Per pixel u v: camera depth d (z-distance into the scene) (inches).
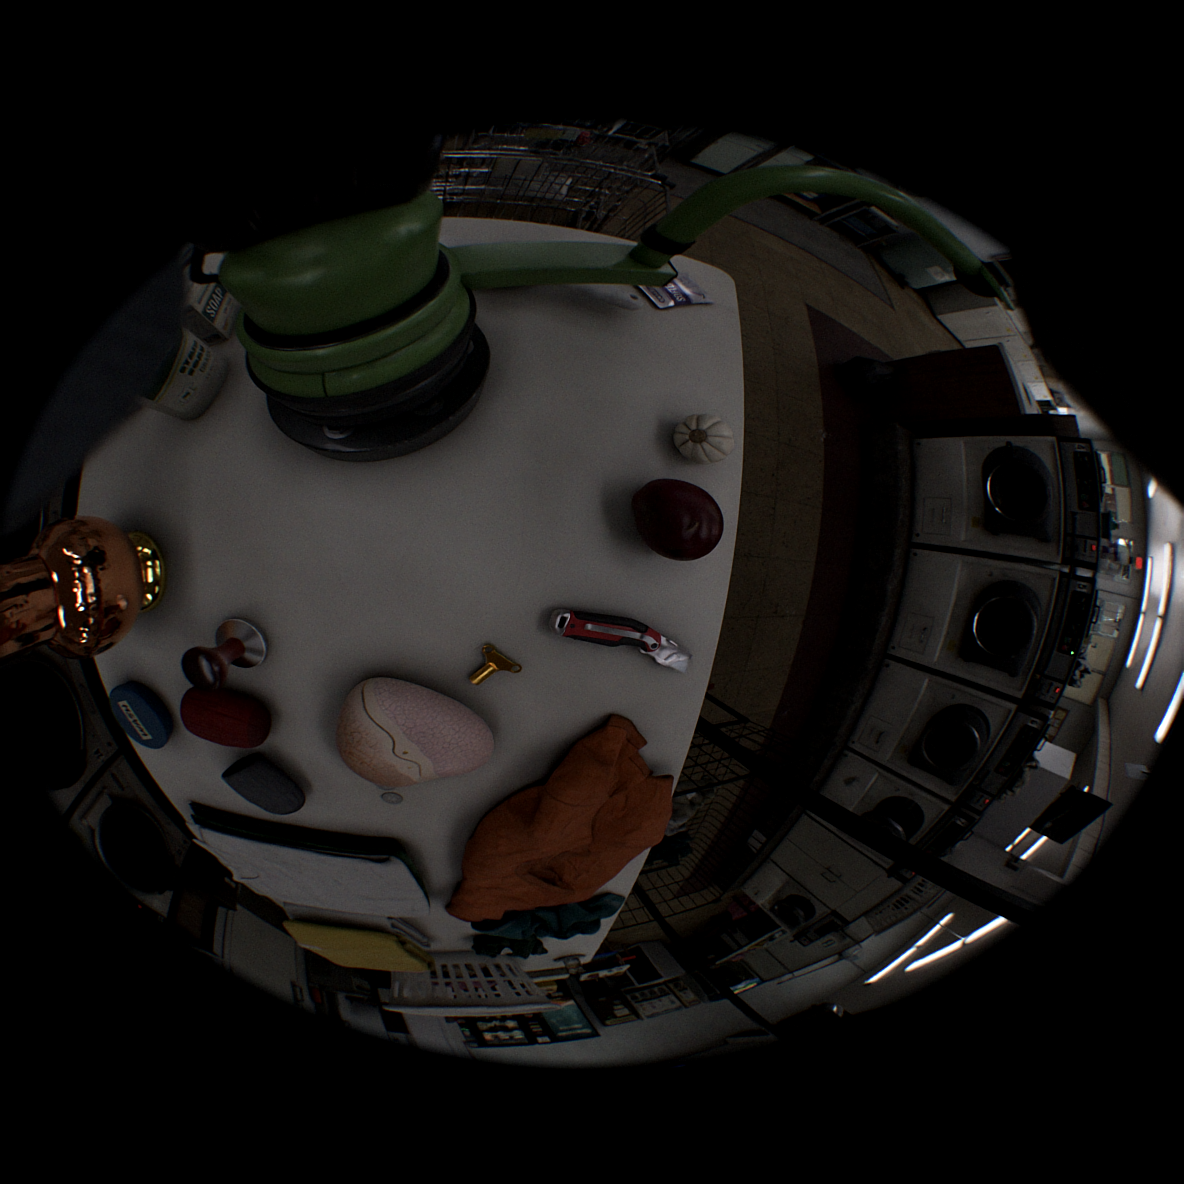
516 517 12.67
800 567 62.41
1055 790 28.64
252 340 3.45
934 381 44.55
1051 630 30.81
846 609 69.49
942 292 55.51
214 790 10.26
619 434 13.01
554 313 10.80
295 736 11.61
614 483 13.44
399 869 12.29
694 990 87.39
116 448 5.79
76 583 3.55
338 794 12.68
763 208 38.07
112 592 4.99
